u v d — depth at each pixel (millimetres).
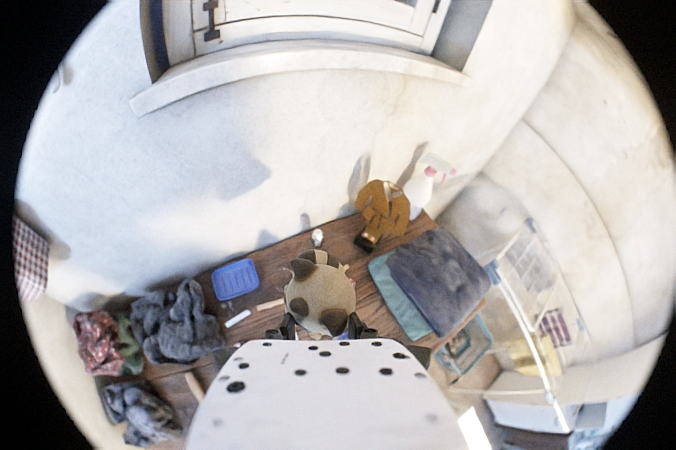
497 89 392
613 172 288
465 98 388
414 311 491
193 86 134
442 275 469
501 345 1145
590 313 469
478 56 266
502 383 993
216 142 229
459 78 293
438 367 1150
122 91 81
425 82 305
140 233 249
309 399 51
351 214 651
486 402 988
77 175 86
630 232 243
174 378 294
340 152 386
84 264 165
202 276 453
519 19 151
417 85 306
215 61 132
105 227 178
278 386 57
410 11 218
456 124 478
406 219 436
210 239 391
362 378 66
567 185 539
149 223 251
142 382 225
